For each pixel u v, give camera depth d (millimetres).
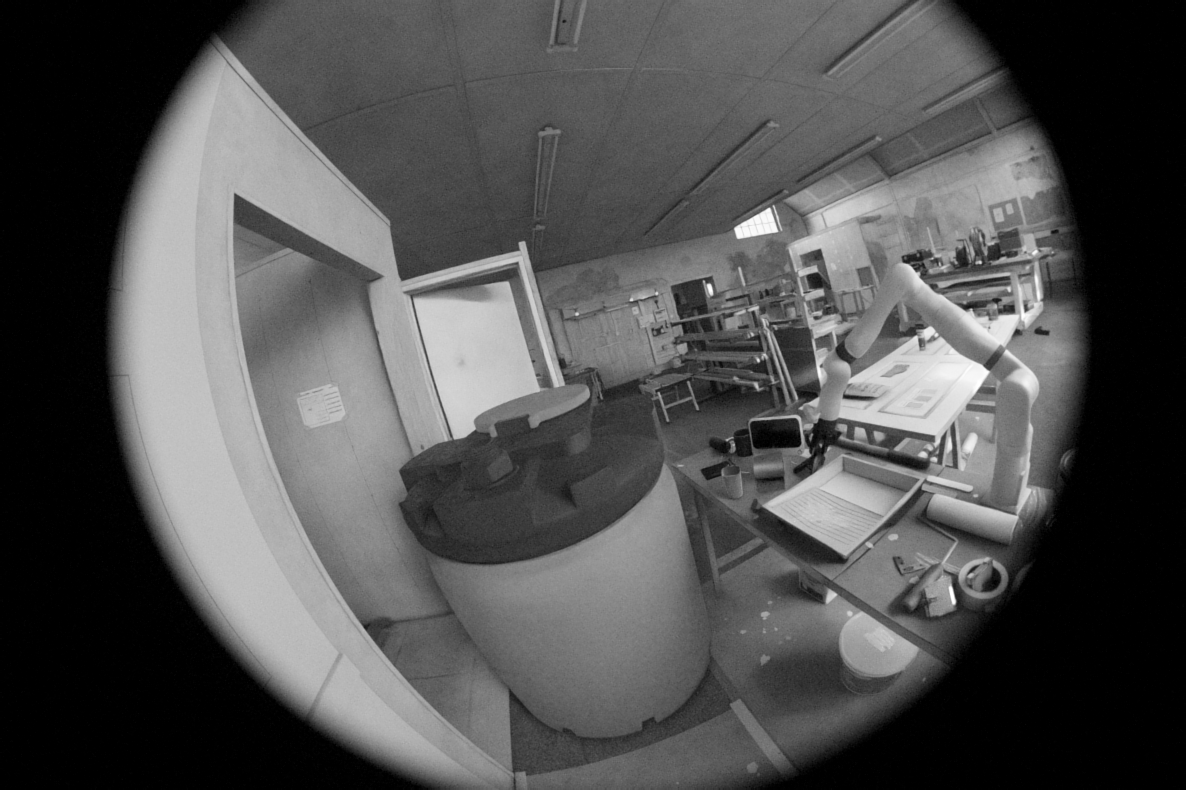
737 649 939
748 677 785
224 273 429
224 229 430
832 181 7378
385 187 2358
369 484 1447
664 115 2525
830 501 714
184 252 315
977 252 2621
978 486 477
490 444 739
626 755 571
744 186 4956
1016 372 380
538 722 756
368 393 1476
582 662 649
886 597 385
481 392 1932
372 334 1493
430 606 1467
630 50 1667
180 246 304
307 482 1354
